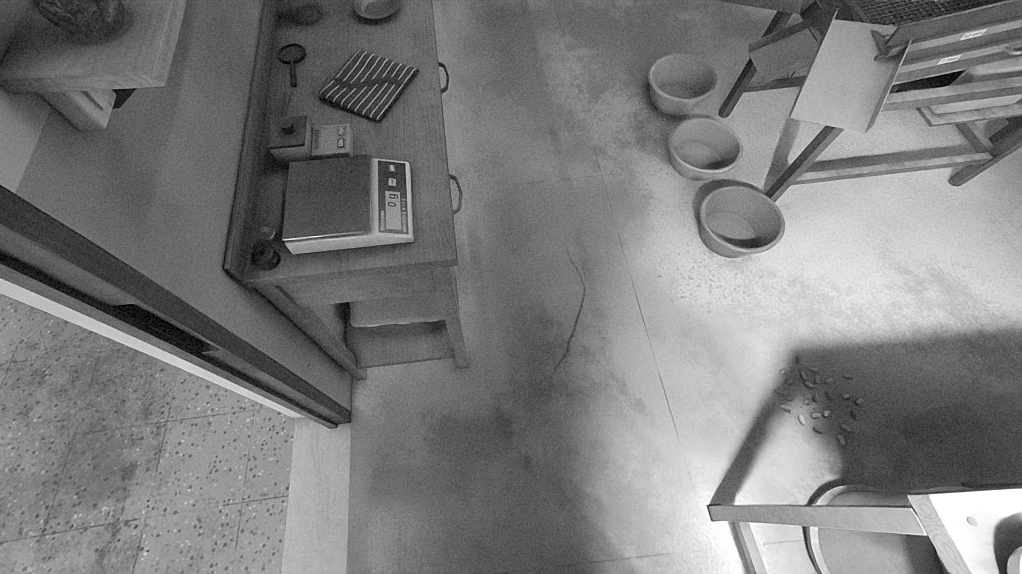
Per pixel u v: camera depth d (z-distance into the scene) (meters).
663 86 2.404
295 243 0.952
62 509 1.572
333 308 1.605
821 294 1.869
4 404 1.730
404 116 1.174
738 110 2.321
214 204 0.917
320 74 1.246
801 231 2.001
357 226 0.951
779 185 1.938
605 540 1.496
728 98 2.223
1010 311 1.828
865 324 1.810
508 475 1.584
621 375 1.732
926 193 2.075
